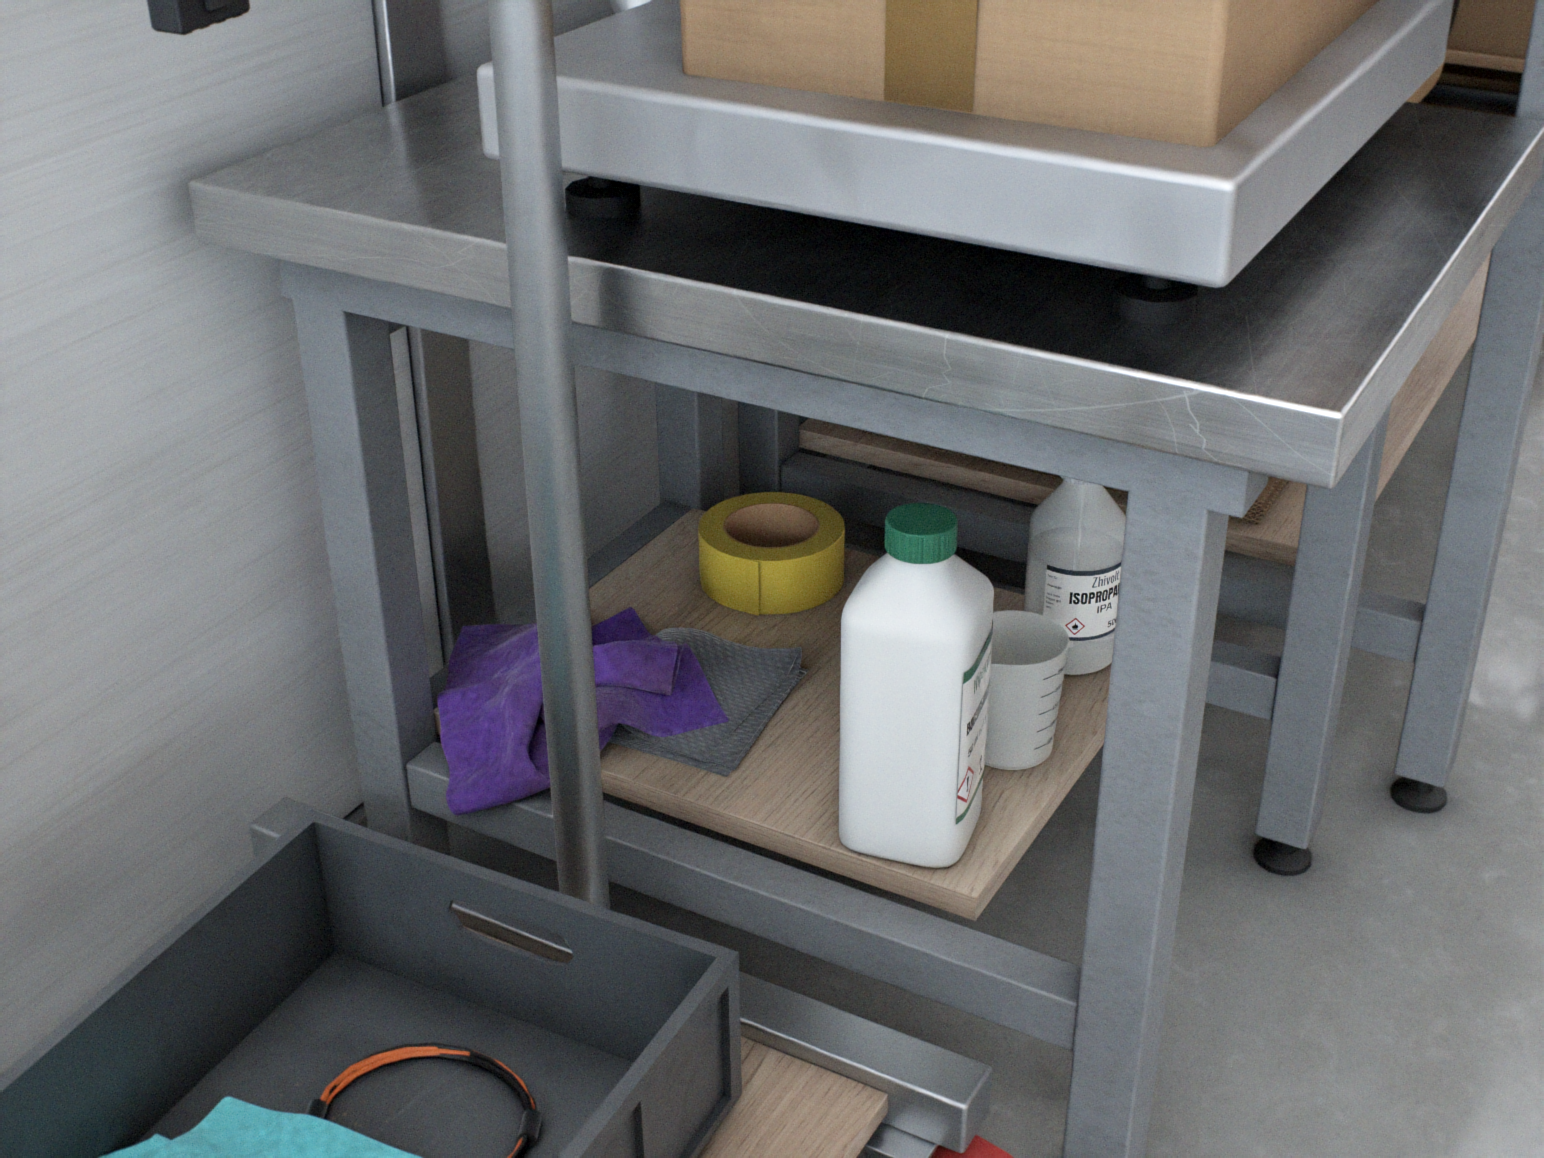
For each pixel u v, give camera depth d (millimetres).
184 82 1183
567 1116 1086
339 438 1254
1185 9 881
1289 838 1523
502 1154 1061
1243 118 946
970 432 1004
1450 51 3290
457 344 1482
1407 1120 1305
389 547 1302
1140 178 884
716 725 1371
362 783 1409
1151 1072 1181
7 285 1101
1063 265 1021
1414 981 1428
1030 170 911
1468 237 1060
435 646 1572
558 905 1090
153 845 1328
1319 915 1497
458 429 1511
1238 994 1419
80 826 1260
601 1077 1113
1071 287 992
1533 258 1362
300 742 1446
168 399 1238
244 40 1219
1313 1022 1392
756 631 1499
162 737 1310
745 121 979
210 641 1330
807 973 1445
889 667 1167
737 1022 1074
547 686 1120
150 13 572
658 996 1086
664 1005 1087
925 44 952
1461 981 1427
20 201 1095
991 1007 1190
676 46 1082
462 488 1535
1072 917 1499
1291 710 1469
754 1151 1081
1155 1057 1180
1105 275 1008
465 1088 1105
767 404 1063
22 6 1062
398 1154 1048
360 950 1198
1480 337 1407
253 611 1363
